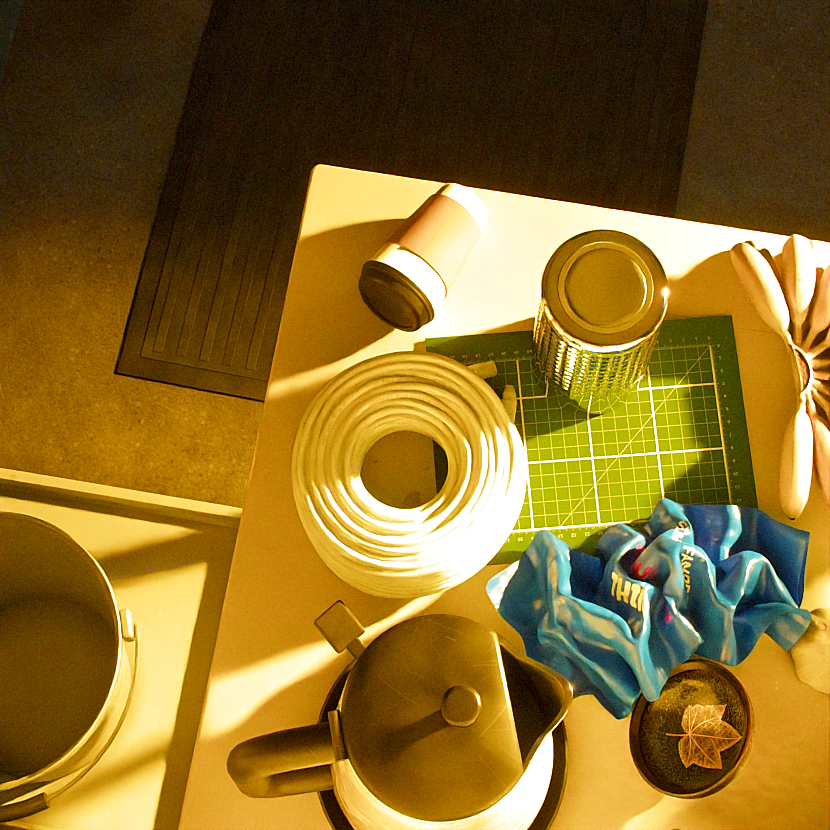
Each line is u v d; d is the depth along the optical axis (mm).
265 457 1235
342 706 962
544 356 1183
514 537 1211
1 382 2040
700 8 2188
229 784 1162
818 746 1166
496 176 2114
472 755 947
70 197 2117
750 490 1220
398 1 2195
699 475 1224
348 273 1281
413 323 1237
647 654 1137
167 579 1925
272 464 1234
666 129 2132
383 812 970
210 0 2204
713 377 1248
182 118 2150
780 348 1258
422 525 1157
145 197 2116
